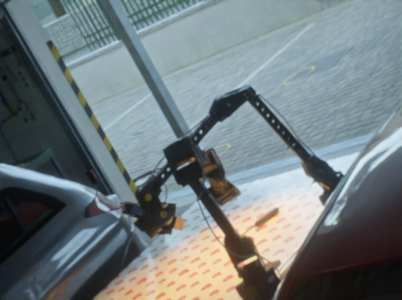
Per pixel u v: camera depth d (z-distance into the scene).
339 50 9.925
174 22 13.929
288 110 8.747
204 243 4.094
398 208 1.341
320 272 1.366
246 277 3.124
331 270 1.349
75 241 4.340
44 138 8.136
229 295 3.447
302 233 3.634
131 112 12.912
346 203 1.463
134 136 11.286
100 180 7.906
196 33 13.820
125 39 8.779
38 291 4.117
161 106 8.921
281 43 11.963
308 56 10.443
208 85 11.852
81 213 4.444
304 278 1.394
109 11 8.726
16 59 7.845
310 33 11.605
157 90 8.859
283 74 10.247
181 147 2.961
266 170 7.400
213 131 9.504
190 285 3.730
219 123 9.668
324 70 9.450
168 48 14.197
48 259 4.223
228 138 8.927
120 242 4.489
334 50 10.047
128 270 4.280
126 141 11.274
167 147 2.979
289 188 4.187
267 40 12.648
